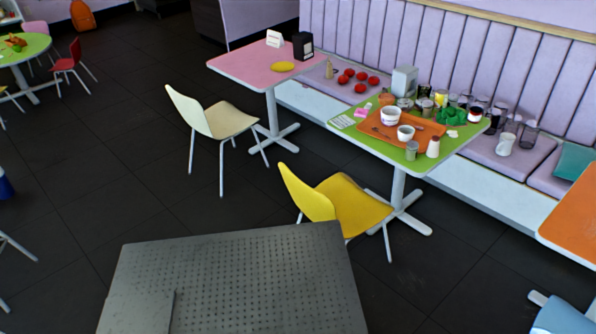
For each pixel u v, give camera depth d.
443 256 2.501
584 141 2.486
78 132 3.843
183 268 1.562
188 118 2.810
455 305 2.242
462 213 2.768
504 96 2.740
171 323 1.385
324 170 3.204
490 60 2.717
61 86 4.619
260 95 4.196
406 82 2.419
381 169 3.174
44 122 4.021
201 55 5.068
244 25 5.029
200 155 3.450
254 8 5.019
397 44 3.212
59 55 4.990
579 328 1.640
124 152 3.547
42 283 2.515
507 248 2.520
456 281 2.359
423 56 3.074
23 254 2.707
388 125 2.283
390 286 2.358
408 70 2.418
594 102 2.366
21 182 3.304
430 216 2.763
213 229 2.784
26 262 2.652
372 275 2.423
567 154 2.345
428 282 2.365
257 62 3.054
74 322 2.294
